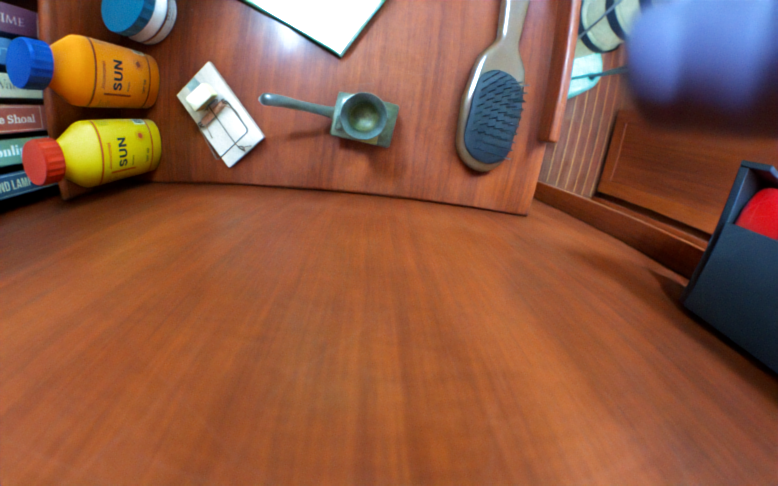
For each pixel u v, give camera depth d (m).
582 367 0.073
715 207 0.519
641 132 0.808
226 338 0.070
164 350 0.059
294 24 0.181
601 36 0.447
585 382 0.067
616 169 0.964
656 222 0.752
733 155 0.446
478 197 0.271
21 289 0.058
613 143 0.967
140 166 0.198
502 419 0.056
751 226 0.075
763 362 0.059
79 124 0.124
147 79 0.174
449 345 0.082
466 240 0.179
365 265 0.127
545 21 0.191
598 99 0.909
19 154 0.113
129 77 0.153
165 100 0.203
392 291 0.108
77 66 0.104
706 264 0.098
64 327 0.053
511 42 0.189
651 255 0.223
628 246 0.249
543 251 0.181
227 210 0.176
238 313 0.081
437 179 0.261
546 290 0.124
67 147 0.117
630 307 0.114
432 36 0.201
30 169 0.098
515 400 0.062
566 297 0.119
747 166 0.074
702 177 0.561
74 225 0.117
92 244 0.101
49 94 0.116
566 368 0.073
